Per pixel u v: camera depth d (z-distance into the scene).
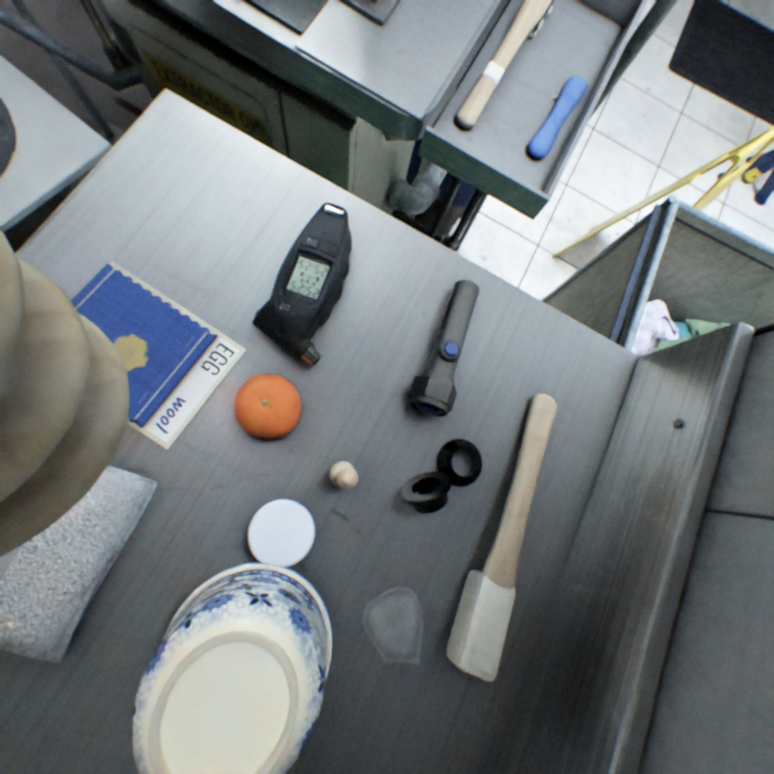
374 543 0.317
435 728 0.298
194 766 0.183
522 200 0.422
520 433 0.355
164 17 0.501
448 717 0.300
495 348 0.368
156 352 0.312
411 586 0.315
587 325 0.863
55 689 0.268
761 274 0.832
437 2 0.417
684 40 1.802
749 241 0.781
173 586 0.289
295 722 0.197
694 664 0.225
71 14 1.363
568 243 1.497
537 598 0.328
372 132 0.588
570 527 0.345
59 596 0.263
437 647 0.309
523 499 0.318
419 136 0.416
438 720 0.299
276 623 0.210
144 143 0.355
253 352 0.333
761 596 0.212
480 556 0.328
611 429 0.370
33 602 0.260
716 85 1.772
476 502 0.337
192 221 0.347
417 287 0.368
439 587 0.318
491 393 0.359
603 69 0.494
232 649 0.198
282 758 0.193
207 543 0.299
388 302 0.361
